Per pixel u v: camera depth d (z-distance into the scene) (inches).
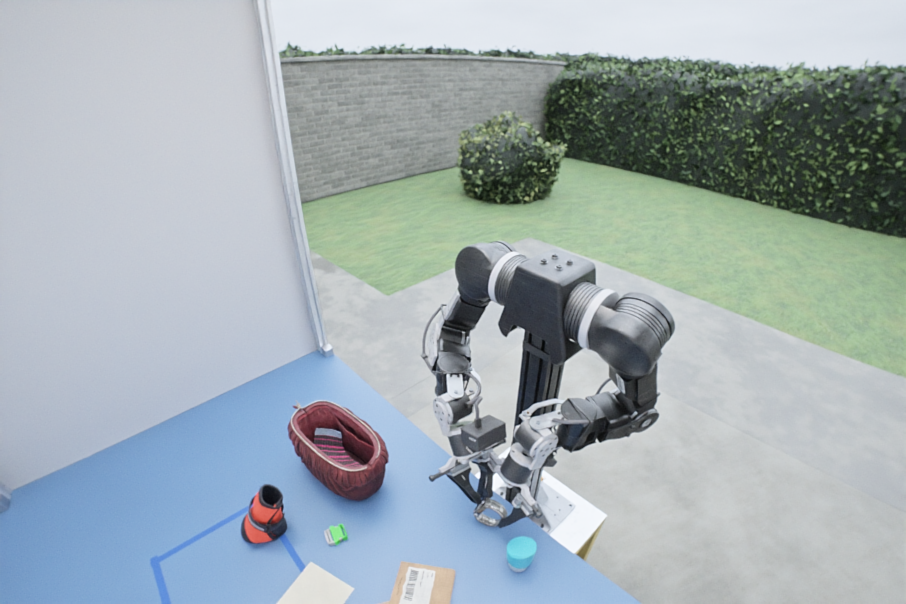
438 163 253.91
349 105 196.61
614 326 22.46
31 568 25.81
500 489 44.86
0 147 23.56
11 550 26.85
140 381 35.64
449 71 229.98
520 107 285.16
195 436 37.33
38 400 29.93
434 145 245.79
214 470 34.09
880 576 50.29
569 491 45.17
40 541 27.38
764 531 56.63
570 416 27.03
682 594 49.71
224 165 34.16
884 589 48.97
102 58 25.16
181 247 34.23
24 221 25.55
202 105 30.80
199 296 37.14
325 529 30.05
